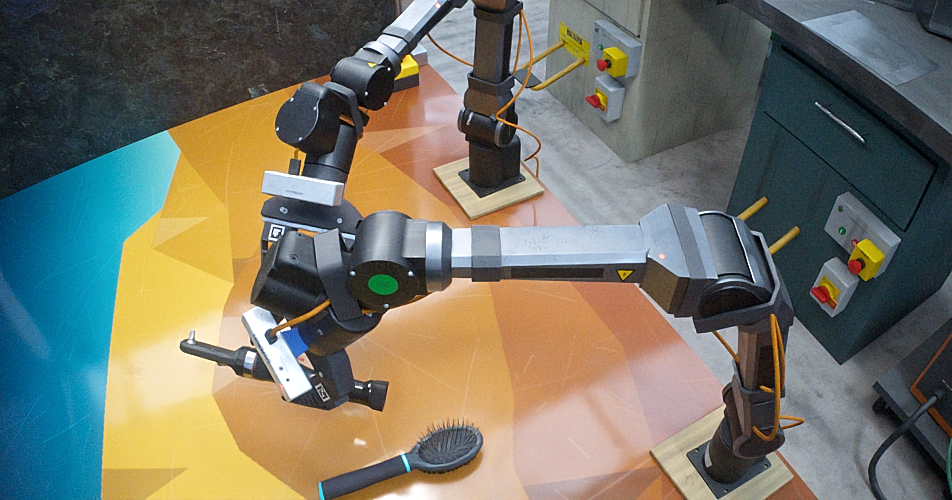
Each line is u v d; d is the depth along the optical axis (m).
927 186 1.358
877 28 1.407
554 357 0.978
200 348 0.763
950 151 1.133
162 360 0.962
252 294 0.569
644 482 0.840
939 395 1.430
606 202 2.294
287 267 0.532
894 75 1.252
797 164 1.742
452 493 0.833
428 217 1.173
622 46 2.101
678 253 0.528
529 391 0.939
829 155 1.608
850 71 1.307
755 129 1.847
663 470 0.848
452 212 1.182
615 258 0.528
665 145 2.471
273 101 1.427
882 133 1.420
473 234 0.541
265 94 1.446
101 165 1.293
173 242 1.134
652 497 0.825
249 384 0.939
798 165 1.739
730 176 2.399
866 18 1.441
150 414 0.896
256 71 1.396
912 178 1.380
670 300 0.533
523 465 0.861
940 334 1.693
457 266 0.530
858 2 1.510
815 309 1.859
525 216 1.175
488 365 0.968
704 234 0.546
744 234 0.562
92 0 1.090
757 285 0.522
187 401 0.915
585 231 0.544
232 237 1.142
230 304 1.040
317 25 1.398
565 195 2.316
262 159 1.288
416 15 0.830
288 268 0.533
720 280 0.522
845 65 1.313
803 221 1.795
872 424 1.682
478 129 1.120
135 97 1.277
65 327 0.999
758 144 1.858
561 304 1.044
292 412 0.910
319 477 0.844
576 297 1.053
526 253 0.530
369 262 0.513
